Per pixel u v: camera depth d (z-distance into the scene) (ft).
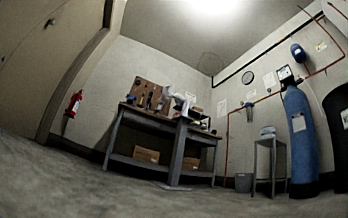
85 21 3.890
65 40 3.264
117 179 3.332
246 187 4.012
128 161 4.599
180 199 2.669
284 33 4.825
